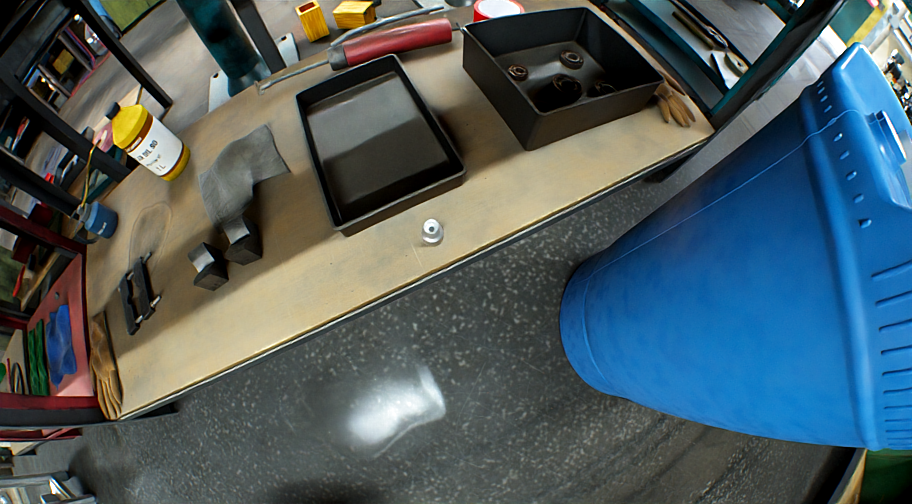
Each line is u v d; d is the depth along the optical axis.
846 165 0.076
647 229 0.358
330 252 0.435
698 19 0.728
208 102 0.842
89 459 0.429
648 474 0.530
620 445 0.557
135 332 0.383
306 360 0.611
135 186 0.477
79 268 0.443
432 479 0.543
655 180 0.747
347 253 0.434
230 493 0.498
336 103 0.515
